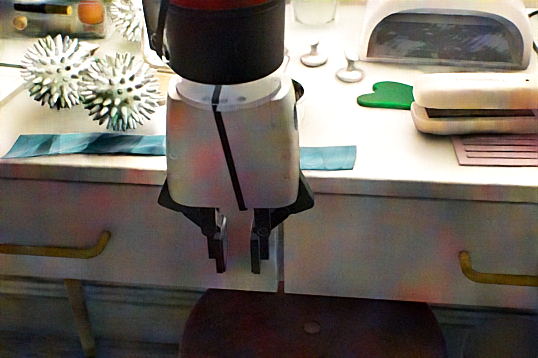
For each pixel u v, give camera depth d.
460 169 0.608
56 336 1.447
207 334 0.834
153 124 0.692
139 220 0.665
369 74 0.775
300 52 0.831
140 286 1.359
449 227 0.624
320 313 0.856
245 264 0.681
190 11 0.409
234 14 0.407
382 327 0.830
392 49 0.816
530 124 0.634
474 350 1.161
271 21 0.424
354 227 0.637
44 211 0.673
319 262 0.667
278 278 0.704
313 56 0.800
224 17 0.407
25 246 0.659
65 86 0.691
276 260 0.674
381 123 0.681
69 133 0.679
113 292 1.364
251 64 0.430
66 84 0.690
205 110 0.464
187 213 0.536
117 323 1.404
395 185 0.602
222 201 0.512
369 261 0.659
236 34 0.415
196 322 0.857
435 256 0.645
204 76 0.433
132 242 0.682
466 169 0.608
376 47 0.823
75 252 0.651
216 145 0.479
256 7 0.410
